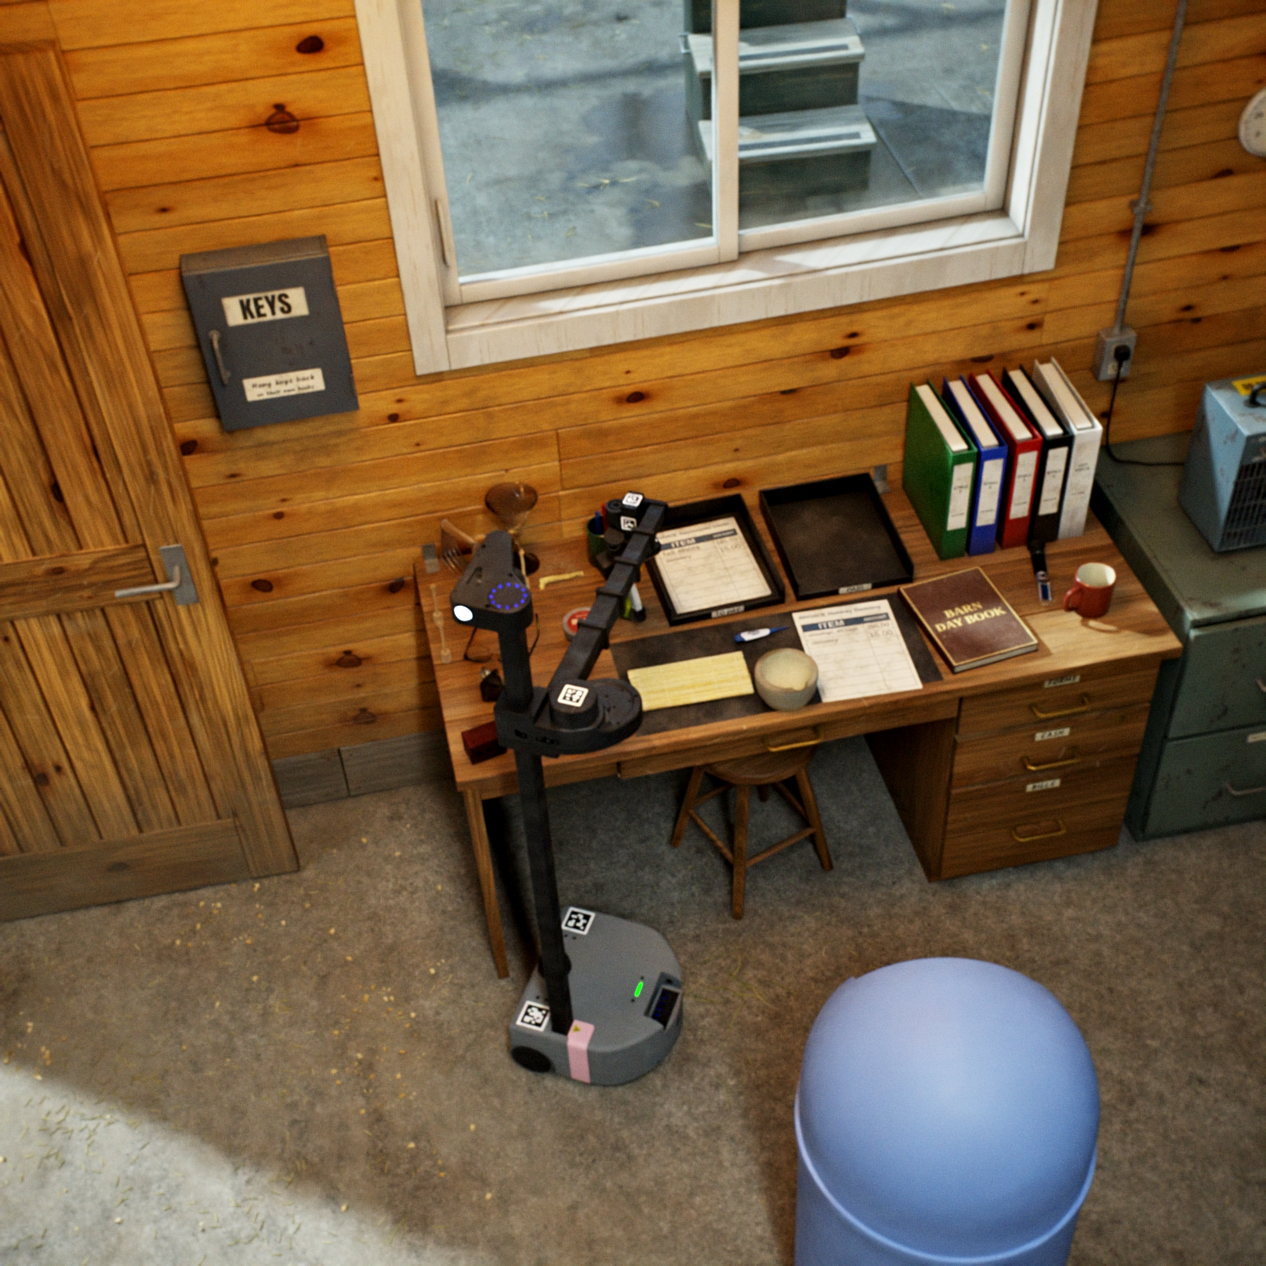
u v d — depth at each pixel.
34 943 4.121
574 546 3.904
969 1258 2.667
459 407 3.633
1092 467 3.702
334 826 4.326
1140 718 3.755
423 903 4.137
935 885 4.097
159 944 4.096
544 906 3.364
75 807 3.947
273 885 4.202
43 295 3.061
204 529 3.716
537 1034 3.678
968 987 2.646
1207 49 3.429
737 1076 3.758
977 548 3.794
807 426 3.860
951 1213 2.586
